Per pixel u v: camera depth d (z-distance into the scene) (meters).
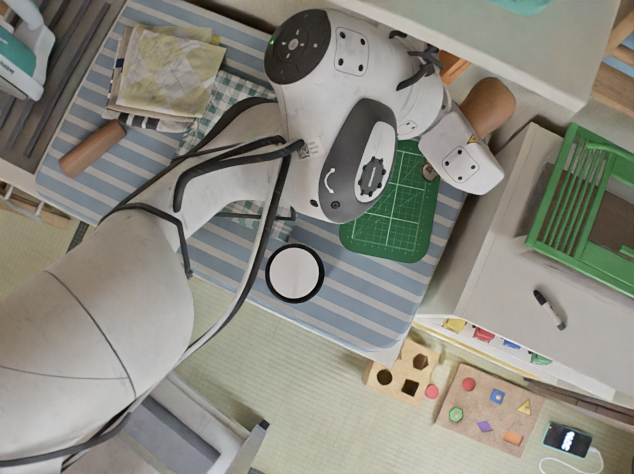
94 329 0.356
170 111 0.876
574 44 0.365
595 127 0.774
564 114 0.784
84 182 0.887
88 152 0.859
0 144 0.918
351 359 1.641
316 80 0.464
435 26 0.367
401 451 1.610
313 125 0.485
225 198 0.567
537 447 1.606
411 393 1.620
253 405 1.629
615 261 0.643
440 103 0.581
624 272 0.641
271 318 1.656
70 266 0.377
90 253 0.389
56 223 1.615
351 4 0.378
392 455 1.609
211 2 0.952
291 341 1.648
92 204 0.883
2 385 0.325
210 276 0.870
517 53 0.364
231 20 0.917
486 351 1.341
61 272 0.373
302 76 0.465
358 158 0.491
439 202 0.878
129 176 0.887
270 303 0.864
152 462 0.882
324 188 0.496
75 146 0.894
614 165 0.655
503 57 0.364
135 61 0.890
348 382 1.634
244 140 0.547
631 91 0.533
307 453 1.612
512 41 0.365
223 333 1.652
